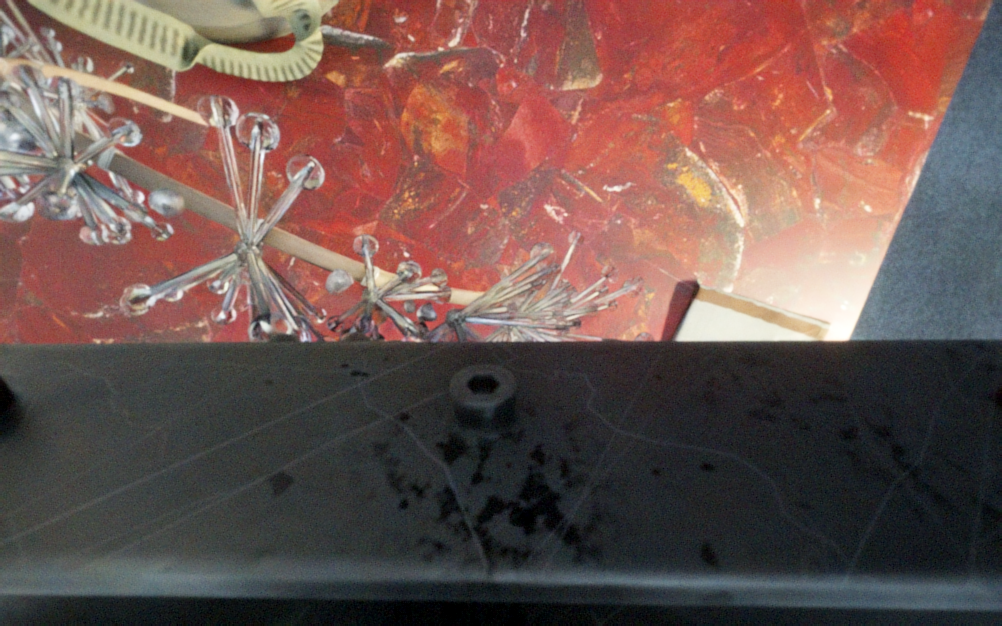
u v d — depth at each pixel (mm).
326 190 378
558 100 367
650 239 383
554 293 114
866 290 388
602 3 357
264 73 354
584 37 360
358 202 379
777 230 381
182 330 395
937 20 357
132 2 308
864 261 385
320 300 391
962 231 1181
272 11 300
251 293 78
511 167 375
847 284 387
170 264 387
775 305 390
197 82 366
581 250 384
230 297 79
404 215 381
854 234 381
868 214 379
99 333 396
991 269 1195
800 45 360
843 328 393
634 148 372
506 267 386
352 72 365
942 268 1195
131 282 390
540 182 376
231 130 371
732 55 362
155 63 364
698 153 372
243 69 351
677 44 361
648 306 391
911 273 1197
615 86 365
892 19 357
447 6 357
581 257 385
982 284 1201
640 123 369
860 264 385
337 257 79
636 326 393
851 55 361
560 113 368
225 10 310
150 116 370
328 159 374
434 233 383
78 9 297
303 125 371
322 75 365
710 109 368
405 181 377
